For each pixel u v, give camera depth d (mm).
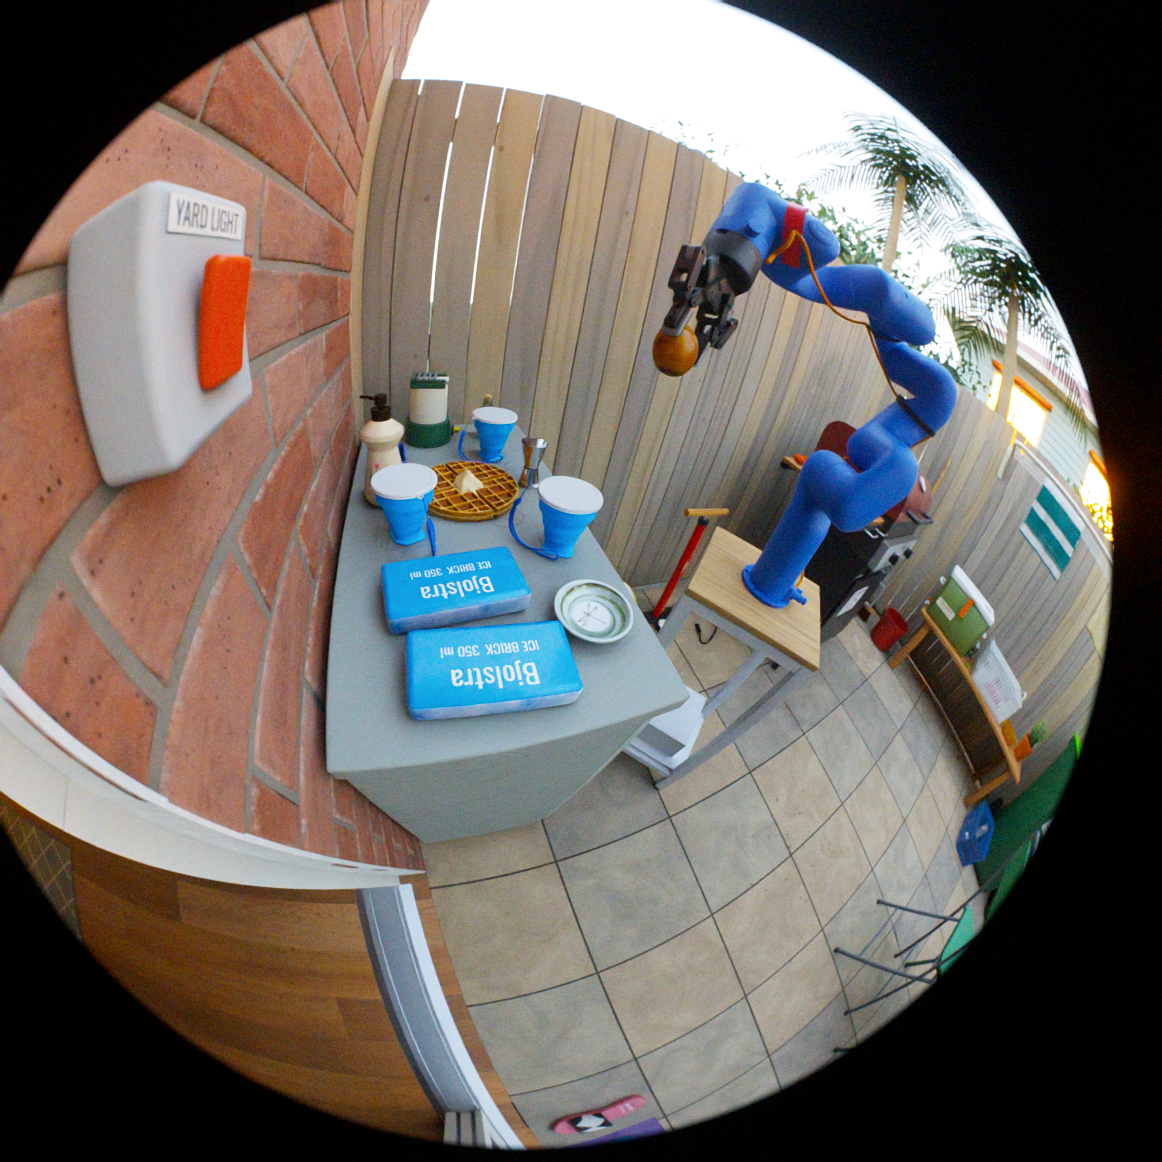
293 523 315
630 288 800
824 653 1527
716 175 545
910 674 1417
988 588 905
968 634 921
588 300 806
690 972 489
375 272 625
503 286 736
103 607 67
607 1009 419
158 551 105
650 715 357
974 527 1010
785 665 552
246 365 117
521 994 466
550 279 748
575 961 558
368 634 372
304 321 297
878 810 803
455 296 725
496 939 604
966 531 1078
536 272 728
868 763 999
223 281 65
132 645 81
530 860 805
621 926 645
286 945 431
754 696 1308
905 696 1284
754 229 223
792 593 603
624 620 418
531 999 454
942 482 1229
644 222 662
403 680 338
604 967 539
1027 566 579
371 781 315
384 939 544
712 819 909
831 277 289
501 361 875
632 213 640
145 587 94
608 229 669
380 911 609
